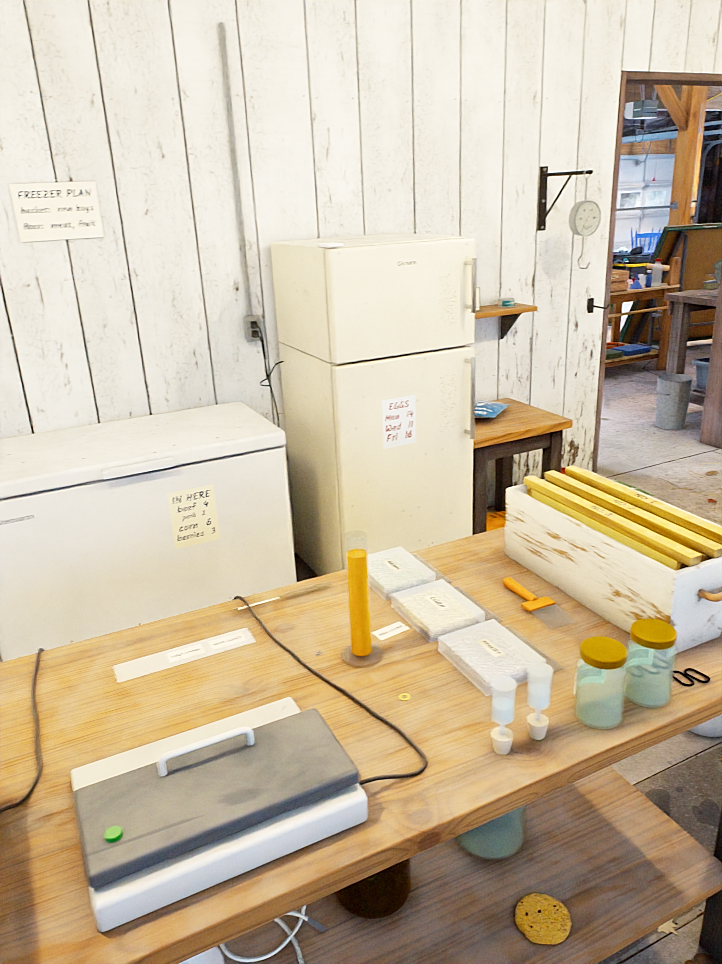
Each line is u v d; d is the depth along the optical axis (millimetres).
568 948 1450
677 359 5457
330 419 2906
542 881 1592
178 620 1584
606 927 1487
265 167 3064
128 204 2877
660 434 5231
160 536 2676
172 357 3131
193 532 2726
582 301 4019
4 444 2761
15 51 2571
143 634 1538
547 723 1187
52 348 2914
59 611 2595
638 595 1417
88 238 2852
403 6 3112
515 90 3459
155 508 2635
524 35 3395
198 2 2772
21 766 1189
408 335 2850
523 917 1502
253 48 2905
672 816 2090
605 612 1512
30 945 900
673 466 4634
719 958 1683
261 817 988
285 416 3388
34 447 2711
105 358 3015
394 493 3048
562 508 1643
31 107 2642
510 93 3452
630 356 6825
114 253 2909
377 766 1155
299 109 3053
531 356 3989
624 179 13877
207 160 2955
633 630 1243
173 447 2639
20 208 2715
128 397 3103
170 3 2734
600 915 1512
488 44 3330
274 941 1490
